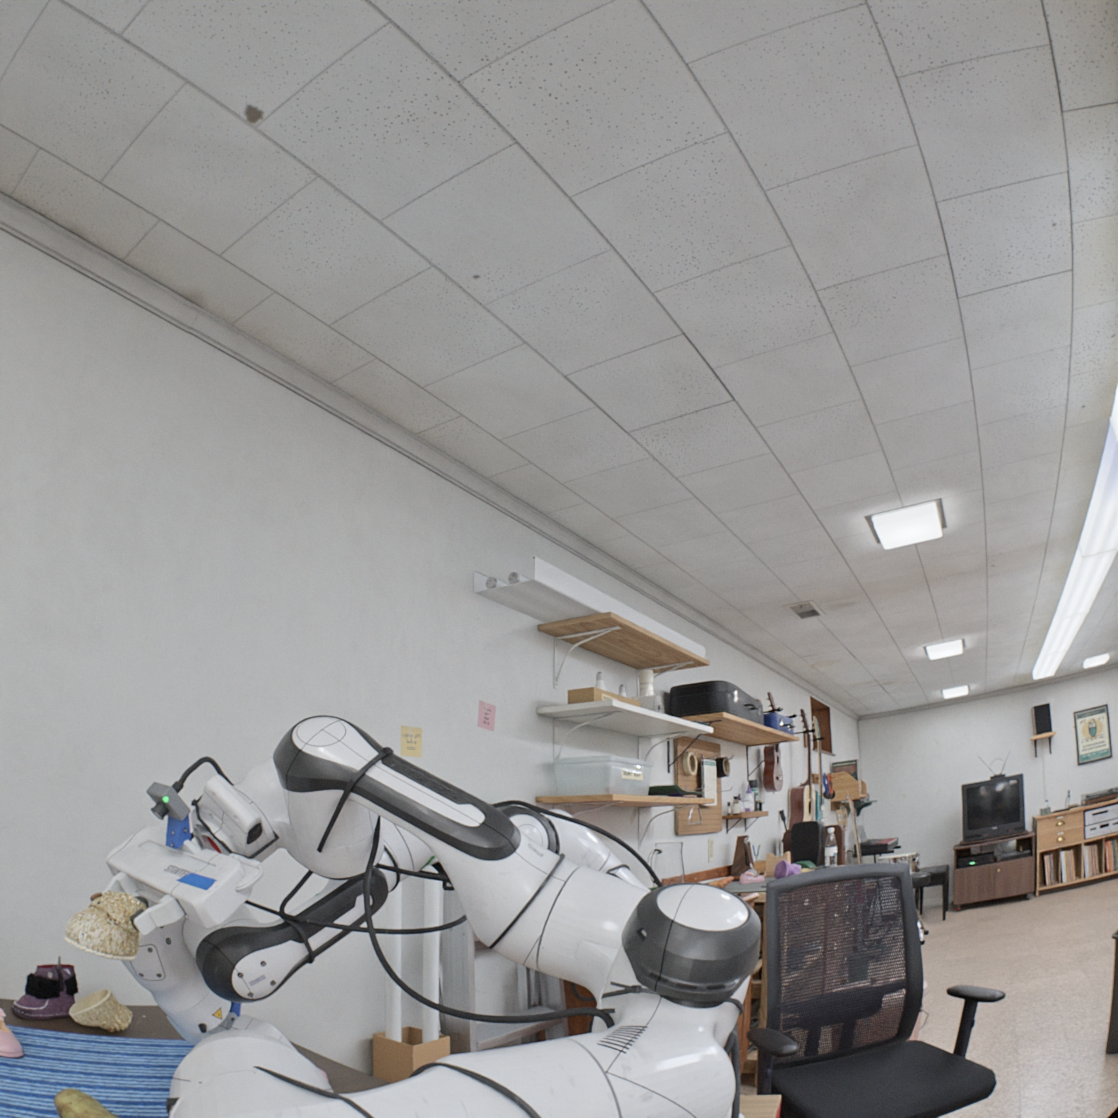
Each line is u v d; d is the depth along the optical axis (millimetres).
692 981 409
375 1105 269
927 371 1581
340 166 1098
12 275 1065
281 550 1562
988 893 5089
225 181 1100
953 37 731
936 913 5400
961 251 1180
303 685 1534
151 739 1195
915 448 1937
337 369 1677
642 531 2564
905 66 813
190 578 1349
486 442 2007
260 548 1514
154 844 651
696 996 399
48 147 933
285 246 1277
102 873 1029
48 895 925
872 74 845
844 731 6323
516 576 1990
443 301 1455
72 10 680
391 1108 271
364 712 1665
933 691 5860
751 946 432
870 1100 1073
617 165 1103
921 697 6128
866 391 1691
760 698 4177
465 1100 296
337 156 1075
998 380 1571
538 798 2132
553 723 2306
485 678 2070
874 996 1463
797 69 868
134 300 1313
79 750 1063
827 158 1032
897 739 6676
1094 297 1202
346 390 1762
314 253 1302
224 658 1378
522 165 1111
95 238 1180
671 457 2064
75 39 736
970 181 1006
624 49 875
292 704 1497
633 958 441
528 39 865
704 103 960
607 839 2433
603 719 2345
